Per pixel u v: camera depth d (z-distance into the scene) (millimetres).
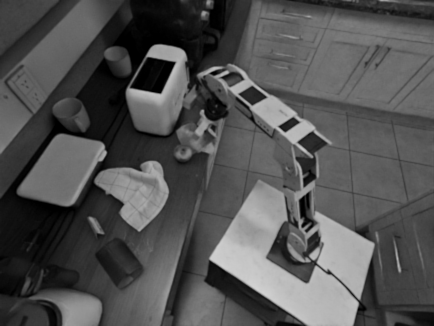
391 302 1276
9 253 693
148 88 781
